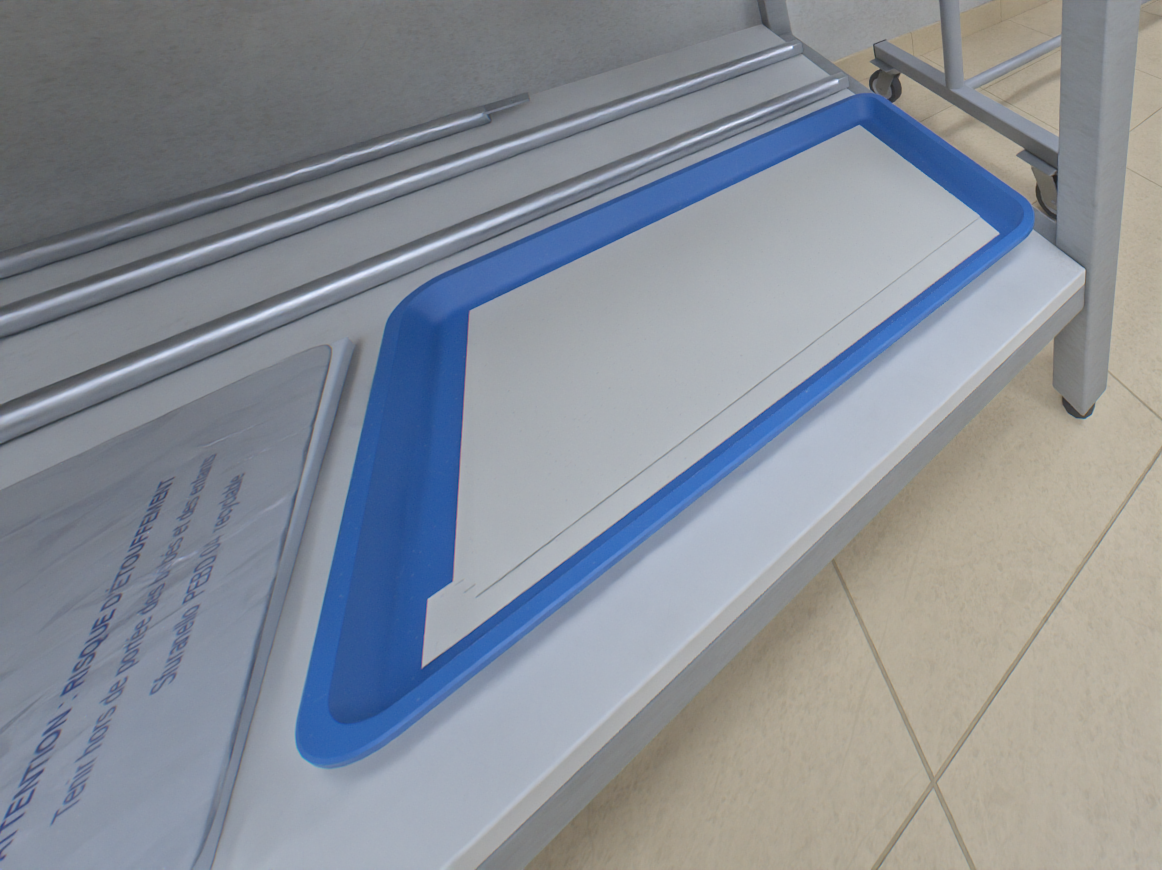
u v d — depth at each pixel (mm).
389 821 207
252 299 445
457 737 225
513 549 277
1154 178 830
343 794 213
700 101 707
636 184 555
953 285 385
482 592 263
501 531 284
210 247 476
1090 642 383
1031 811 321
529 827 216
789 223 482
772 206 504
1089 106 371
